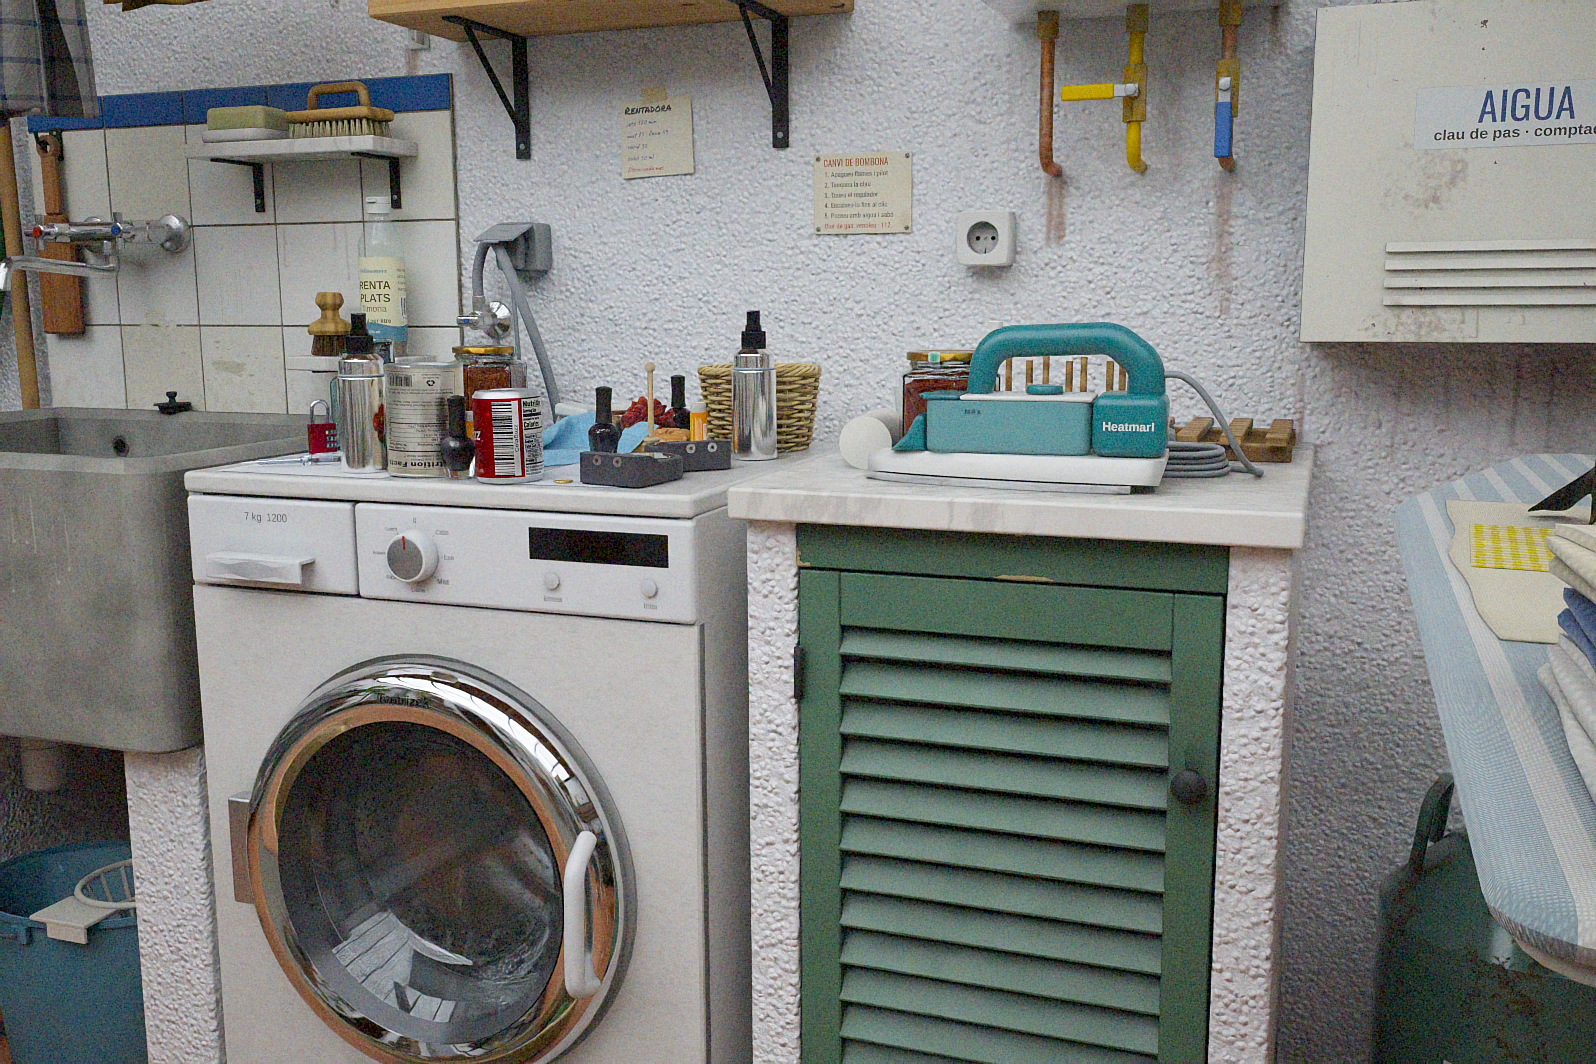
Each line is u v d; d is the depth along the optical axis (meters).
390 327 2.004
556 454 1.663
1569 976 0.378
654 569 1.352
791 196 1.856
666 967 1.419
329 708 1.458
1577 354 1.570
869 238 1.828
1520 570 0.796
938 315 1.811
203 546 1.538
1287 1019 1.792
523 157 1.974
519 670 1.427
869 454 1.440
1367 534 1.673
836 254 1.846
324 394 2.145
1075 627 1.246
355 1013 1.513
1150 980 1.287
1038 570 1.250
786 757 1.360
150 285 2.228
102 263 2.255
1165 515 1.178
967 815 1.312
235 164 2.138
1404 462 1.648
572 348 2.000
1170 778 1.237
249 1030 1.626
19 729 1.660
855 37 1.796
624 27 1.880
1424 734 1.685
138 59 2.184
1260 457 1.481
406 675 1.432
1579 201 1.411
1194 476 1.355
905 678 1.319
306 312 2.134
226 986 1.628
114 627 1.585
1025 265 1.764
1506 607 0.704
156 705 1.586
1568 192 1.413
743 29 1.844
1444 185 1.450
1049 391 1.293
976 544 1.266
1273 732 1.199
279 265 2.138
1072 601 1.243
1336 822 1.735
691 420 1.618
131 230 2.083
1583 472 1.228
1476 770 0.474
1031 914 1.300
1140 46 1.606
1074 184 1.729
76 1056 1.830
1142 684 1.792
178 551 1.585
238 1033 1.632
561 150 1.961
